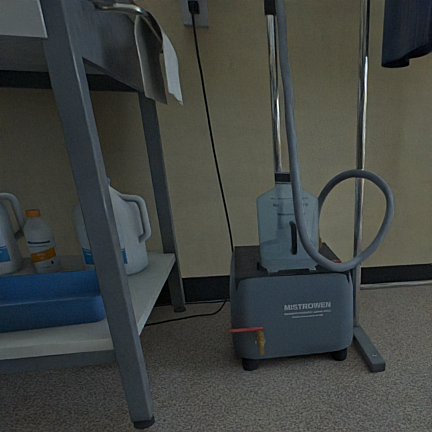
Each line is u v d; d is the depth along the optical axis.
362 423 0.895
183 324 1.359
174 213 1.413
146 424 0.870
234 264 1.089
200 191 1.405
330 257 1.157
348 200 1.537
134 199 1.115
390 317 1.433
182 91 1.280
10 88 1.179
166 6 1.190
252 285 0.989
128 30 0.998
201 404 0.952
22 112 1.207
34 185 1.285
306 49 1.314
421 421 0.904
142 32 0.801
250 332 1.028
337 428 0.878
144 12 0.719
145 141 1.225
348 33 1.324
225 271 1.533
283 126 1.386
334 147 1.451
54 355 0.771
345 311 1.073
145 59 0.817
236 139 1.368
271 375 1.072
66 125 0.633
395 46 1.118
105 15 0.814
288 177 0.974
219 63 1.274
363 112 1.043
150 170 1.257
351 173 1.089
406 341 1.263
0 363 0.754
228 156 1.383
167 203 1.304
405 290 1.694
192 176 1.381
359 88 1.023
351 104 1.409
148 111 1.196
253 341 1.038
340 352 1.132
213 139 1.352
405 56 1.217
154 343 1.231
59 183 1.299
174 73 0.920
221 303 1.536
